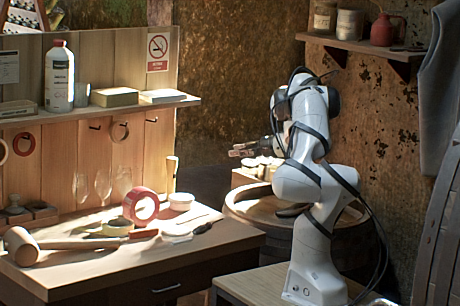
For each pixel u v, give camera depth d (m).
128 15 6.920
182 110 7.004
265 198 3.730
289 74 7.690
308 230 2.647
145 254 2.895
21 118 2.886
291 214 3.502
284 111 2.835
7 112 2.863
